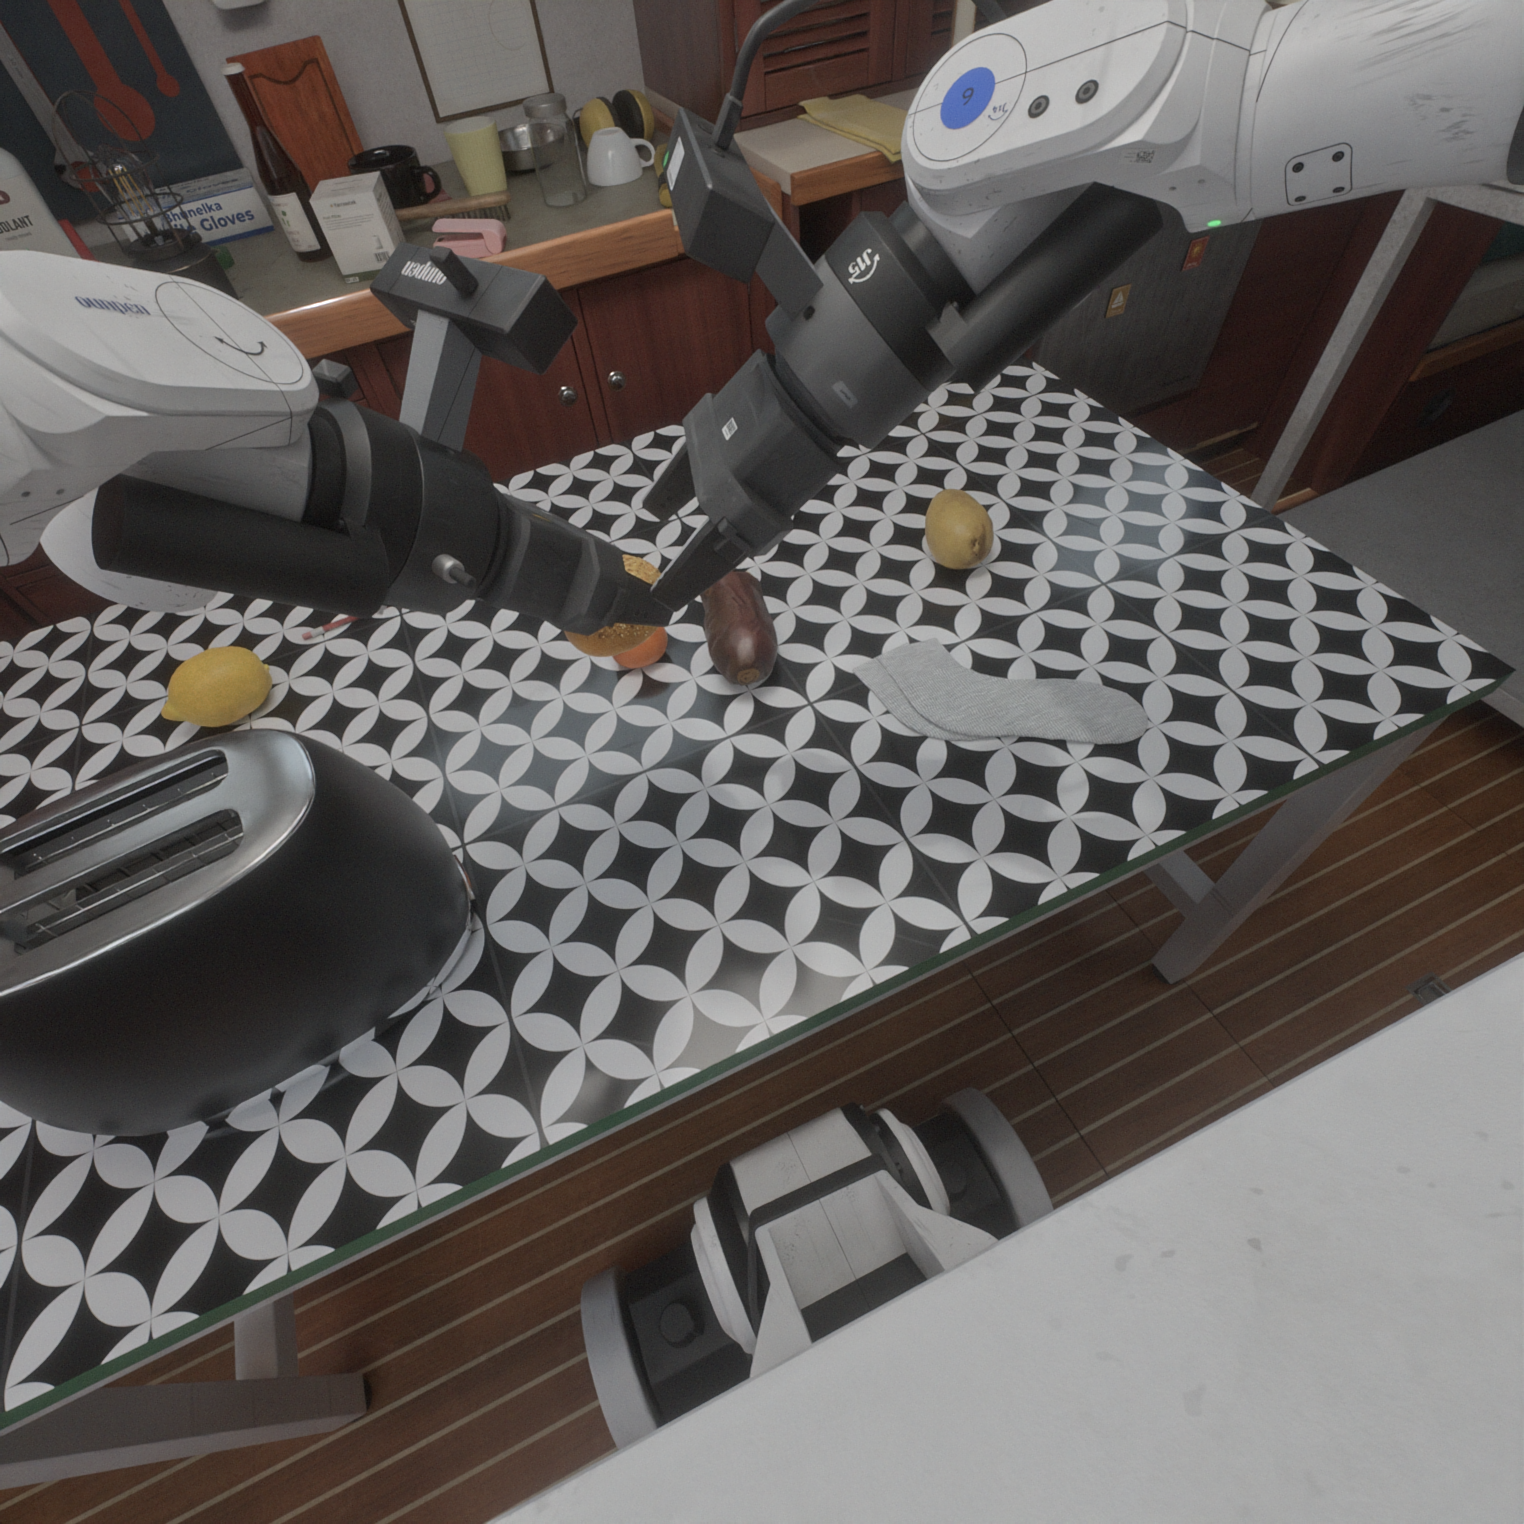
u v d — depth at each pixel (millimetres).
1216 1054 1199
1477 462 1638
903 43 1275
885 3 1226
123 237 1358
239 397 270
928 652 756
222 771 525
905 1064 1232
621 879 641
